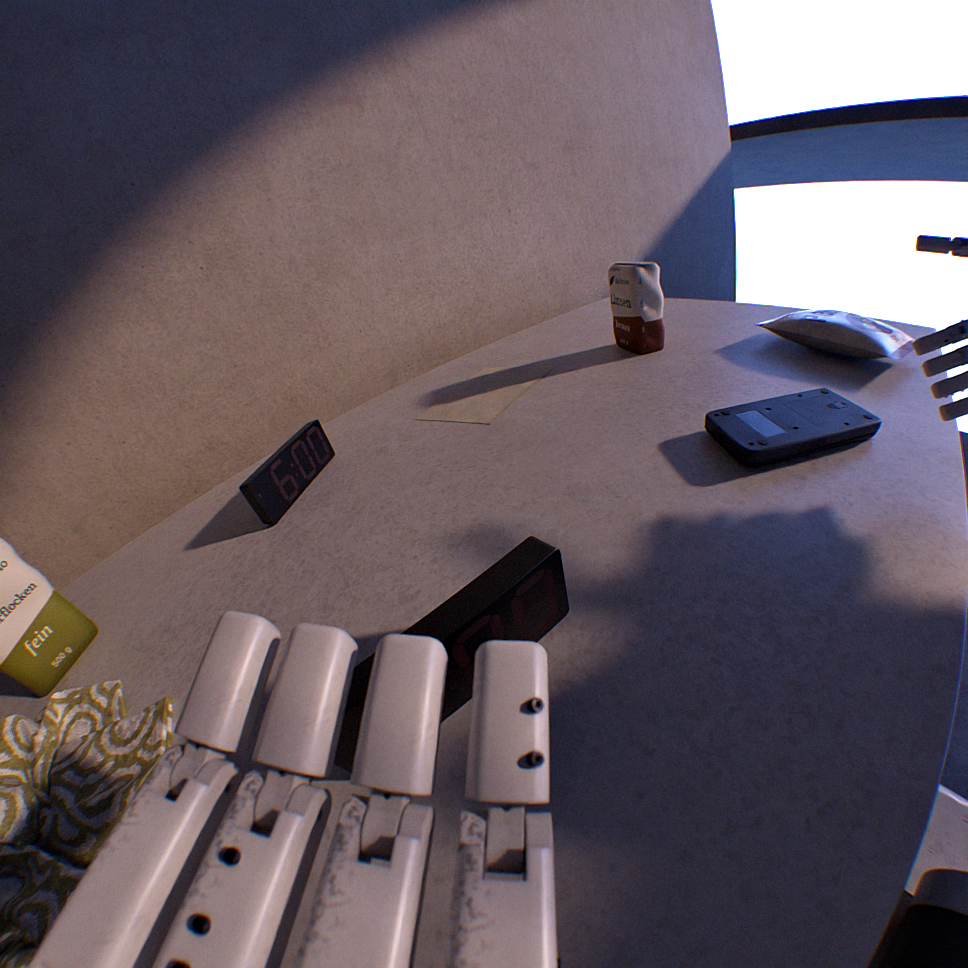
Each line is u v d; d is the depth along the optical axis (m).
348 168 0.588
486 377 0.637
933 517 0.178
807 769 0.113
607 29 0.718
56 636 0.268
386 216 0.674
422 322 0.821
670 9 0.786
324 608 0.282
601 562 0.253
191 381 0.581
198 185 0.454
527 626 0.200
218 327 0.577
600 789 0.139
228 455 0.672
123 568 0.436
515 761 0.051
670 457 0.327
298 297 0.644
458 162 0.703
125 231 0.415
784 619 0.175
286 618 0.281
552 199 0.880
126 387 0.510
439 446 0.463
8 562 0.233
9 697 0.249
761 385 0.393
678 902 0.092
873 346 0.331
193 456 0.628
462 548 0.302
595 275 1.075
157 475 0.594
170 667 0.258
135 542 0.500
